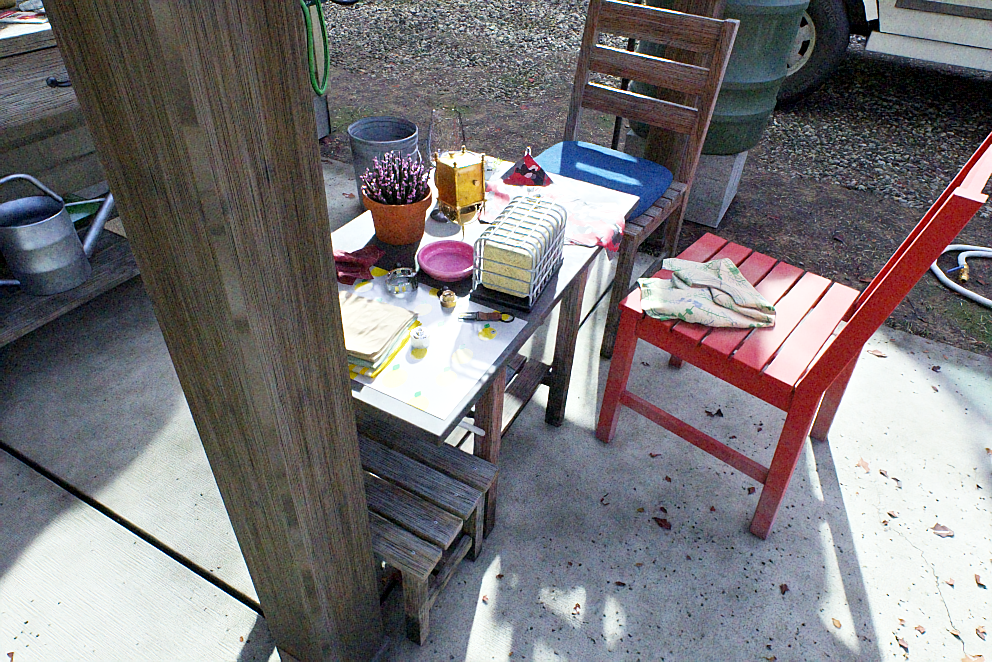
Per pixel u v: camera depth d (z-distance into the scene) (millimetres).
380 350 1018
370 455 1238
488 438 1227
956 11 3213
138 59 458
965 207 920
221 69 479
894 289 1035
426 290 1180
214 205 518
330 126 3201
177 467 1547
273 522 810
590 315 2143
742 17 2147
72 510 1439
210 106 481
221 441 751
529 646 1253
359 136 2544
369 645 1152
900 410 1841
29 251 1626
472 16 5392
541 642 1261
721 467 1638
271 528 824
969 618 1348
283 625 1027
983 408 1866
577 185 1566
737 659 1255
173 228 555
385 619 1281
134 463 1550
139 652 1206
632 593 1353
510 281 1136
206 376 678
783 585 1384
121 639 1223
